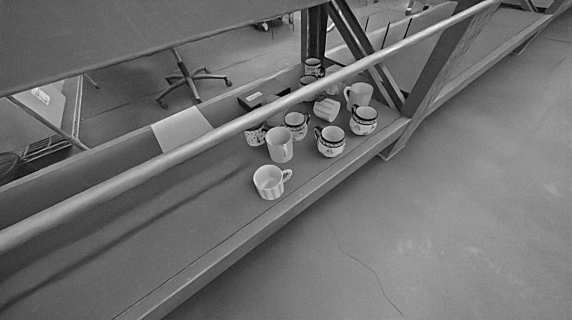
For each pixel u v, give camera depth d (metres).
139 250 0.512
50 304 0.446
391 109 0.818
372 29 2.264
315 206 0.866
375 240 0.755
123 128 1.355
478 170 0.925
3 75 0.108
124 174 0.174
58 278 0.481
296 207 0.588
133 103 1.567
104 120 1.438
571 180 0.857
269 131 0.641
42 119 0.898
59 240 0.546
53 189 0.669
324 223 0.813
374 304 0.628
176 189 0.631
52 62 0.116
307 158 0.676
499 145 1.014
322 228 0.800
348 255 0.727
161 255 0.499
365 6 2.921
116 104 1.576
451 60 0.600
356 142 0.709
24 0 0.098
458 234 0.747
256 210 0.562
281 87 0.905
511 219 0.769
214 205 0.583
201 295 0.679
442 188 0.878
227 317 0.634
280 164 0.667
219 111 0.902
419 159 0.993
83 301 0.445
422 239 0.745
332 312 0.623
